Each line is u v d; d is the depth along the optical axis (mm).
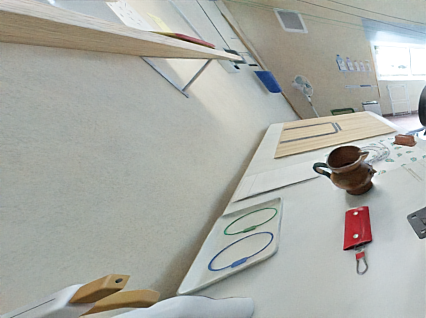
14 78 231
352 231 328
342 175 379
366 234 325
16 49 247
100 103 309
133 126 341
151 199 306
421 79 3581
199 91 606
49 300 108
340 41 2495
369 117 1178
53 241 197
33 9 133
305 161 622
